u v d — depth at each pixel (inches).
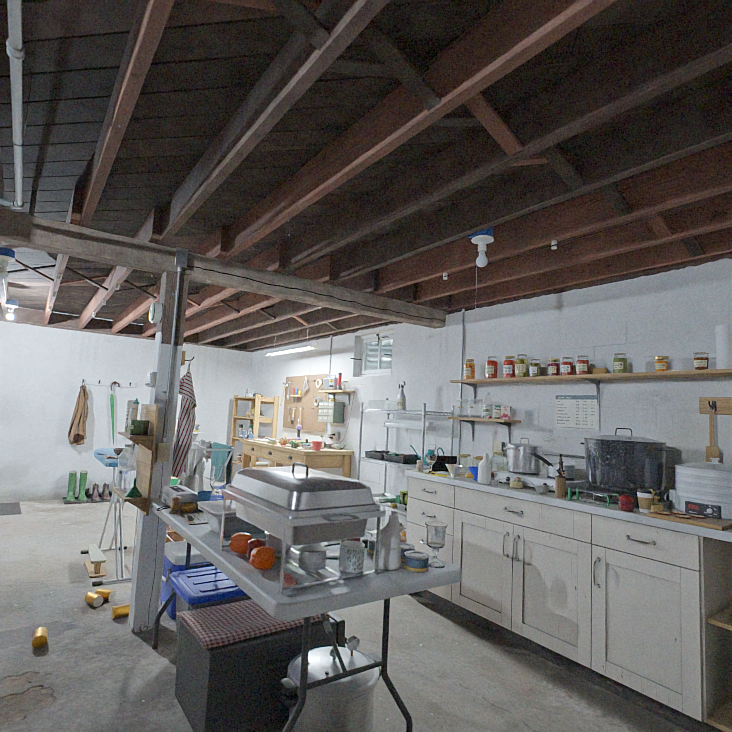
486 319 153.79
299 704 60.87
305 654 61.52
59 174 97.55
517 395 141.31
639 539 88.47
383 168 88.59
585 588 95.75
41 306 239.42
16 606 117.38
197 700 75.03
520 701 88.26
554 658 102.83
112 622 111.49
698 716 78.50
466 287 139.23
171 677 90.23
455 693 89.77
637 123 70.75
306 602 53.88
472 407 146.95
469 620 122.32
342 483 62.77
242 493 67.86
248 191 100.87
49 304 194.47
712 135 62.52
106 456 140.46
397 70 56.80
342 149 77.46
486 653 105.84
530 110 67.21
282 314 198.48
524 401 139.13
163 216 110.50
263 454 228.28
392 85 66.21
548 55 59.45
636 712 86.70
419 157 84.21
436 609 128.81
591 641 94.03
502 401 145.51
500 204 90.61
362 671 66.53
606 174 73.91
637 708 87.95
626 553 90.10
